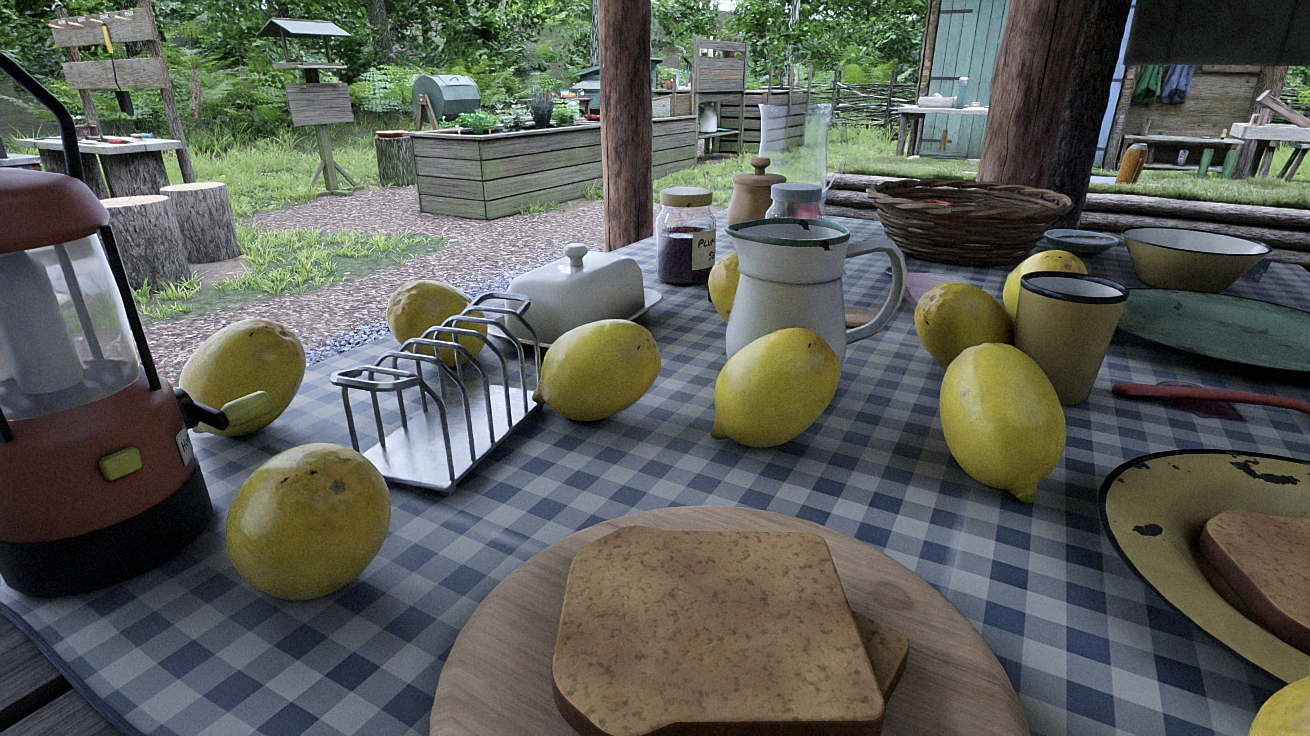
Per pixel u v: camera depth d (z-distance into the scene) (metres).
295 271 3.675
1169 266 0.757
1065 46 1.798
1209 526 0.336
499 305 0.728
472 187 4.935
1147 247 0.765
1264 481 0.375
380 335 2.757
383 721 0.256
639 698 0.214
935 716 0.237
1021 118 1.873
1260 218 3.683
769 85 8.816
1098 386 0.537
